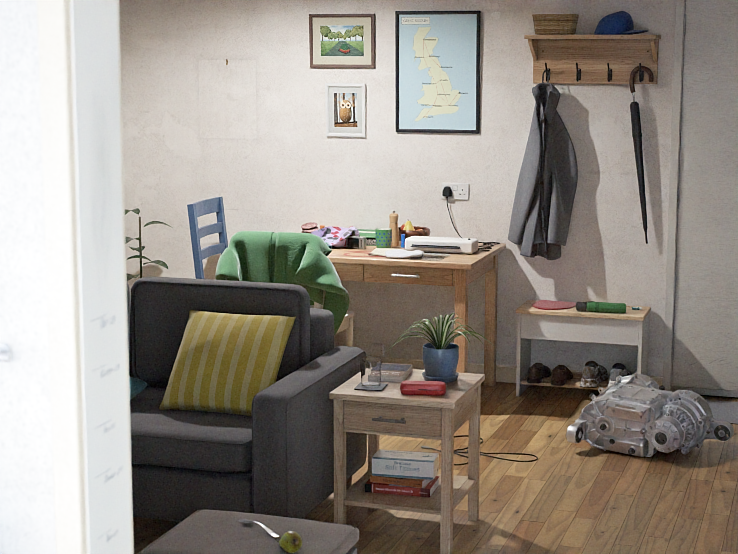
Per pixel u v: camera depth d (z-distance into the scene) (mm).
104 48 1909
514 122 7292
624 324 6989
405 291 7611
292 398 4764
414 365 7643
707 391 7191
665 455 6169
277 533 3987
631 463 6050
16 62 1862
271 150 7725
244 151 7774
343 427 4994
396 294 7629
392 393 4965
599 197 7216
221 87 7759
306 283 6512
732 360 7135
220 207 7629
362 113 7516
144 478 4932
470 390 5054
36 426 1937
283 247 6566
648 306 7223
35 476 1949
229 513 4152
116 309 1979
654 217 7146
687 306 7163
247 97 7721
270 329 5180
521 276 7403
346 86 7516
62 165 1847
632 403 6123
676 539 5114
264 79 7675
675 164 7061
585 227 7261
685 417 6100
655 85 7047
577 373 7374
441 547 4945
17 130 1877
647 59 7021
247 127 7748
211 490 4859
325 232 7326
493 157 7353
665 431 6012
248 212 7822
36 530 1962
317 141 7636
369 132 7539
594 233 7252
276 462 4750
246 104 7729
